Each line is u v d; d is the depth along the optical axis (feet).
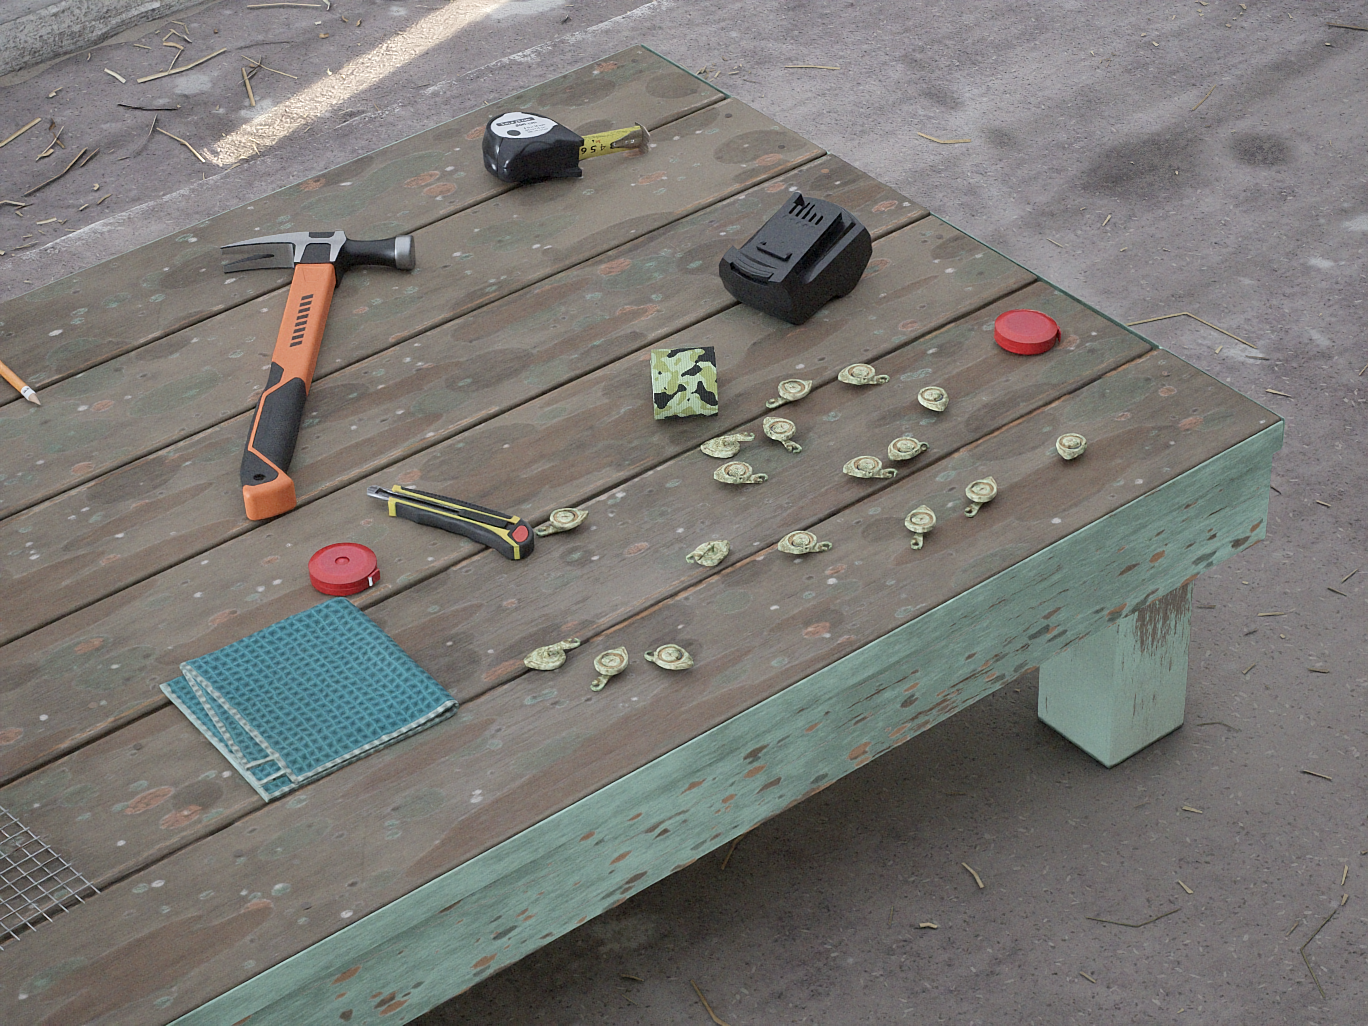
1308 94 11.936
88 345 8.962
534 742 7.560
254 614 7.978
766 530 8.185
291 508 8.299
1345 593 9.587
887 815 8.879
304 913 7.127
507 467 8.434
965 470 8.358
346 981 7.184
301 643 7.825
